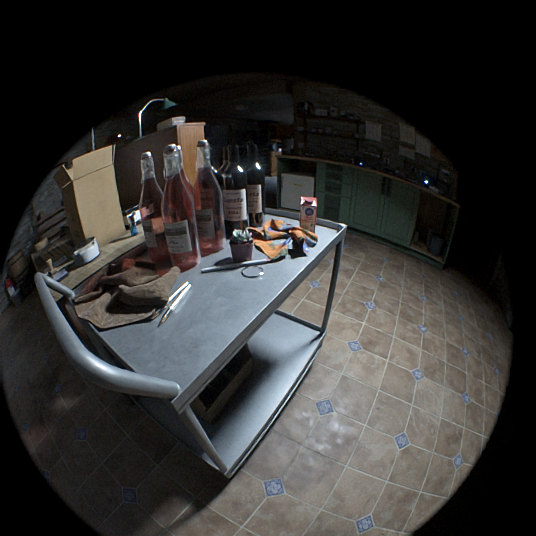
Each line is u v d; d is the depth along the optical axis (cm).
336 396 109.2
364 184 200.8
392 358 123.2
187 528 64.1
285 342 106.0
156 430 97.6
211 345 38.8
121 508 65.7
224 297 47.8
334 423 98.9
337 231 74.1
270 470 85.0
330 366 122.3
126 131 237.8
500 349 115.9
